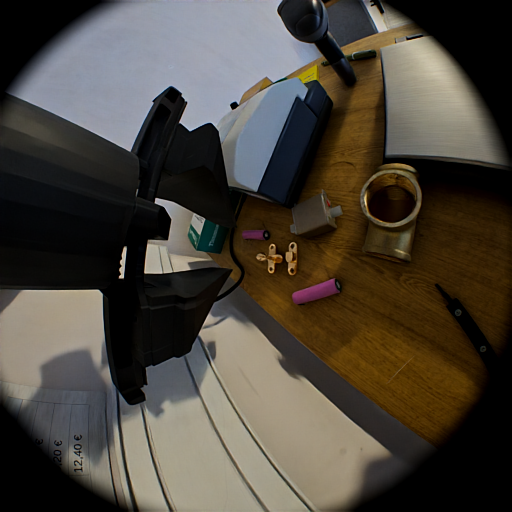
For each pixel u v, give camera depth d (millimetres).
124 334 56
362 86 136
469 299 53
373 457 56
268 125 155
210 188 76
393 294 117
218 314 304
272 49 419
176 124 68
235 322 295
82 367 97
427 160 72
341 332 155
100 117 275
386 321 116
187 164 63
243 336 260
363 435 87
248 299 410
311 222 185
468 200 57
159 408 75
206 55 333
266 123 153
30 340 75
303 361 225
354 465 54
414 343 87
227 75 407
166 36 232
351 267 161
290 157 191
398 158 91
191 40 278
